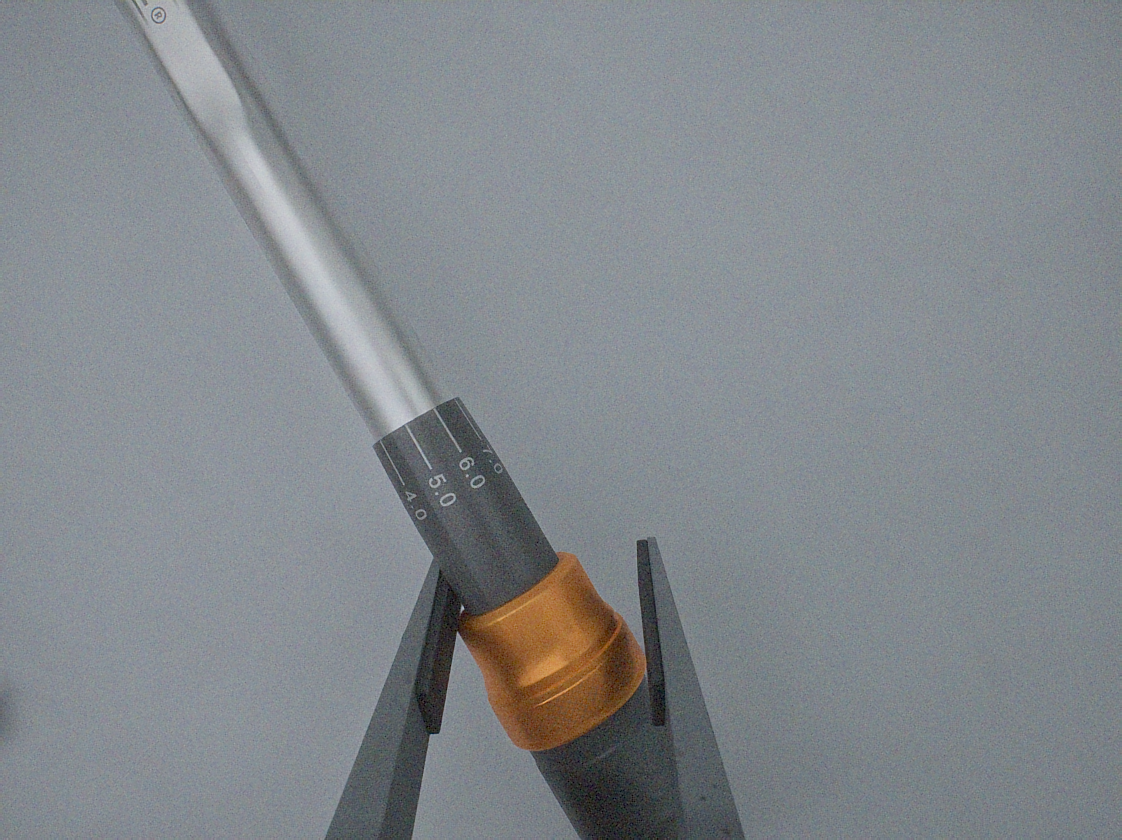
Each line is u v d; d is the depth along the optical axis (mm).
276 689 178
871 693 182
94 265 175
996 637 182
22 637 176
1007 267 181
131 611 177
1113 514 183
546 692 120
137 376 175
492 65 176
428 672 114
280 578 177
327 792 179
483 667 127
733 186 178
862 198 179
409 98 176
